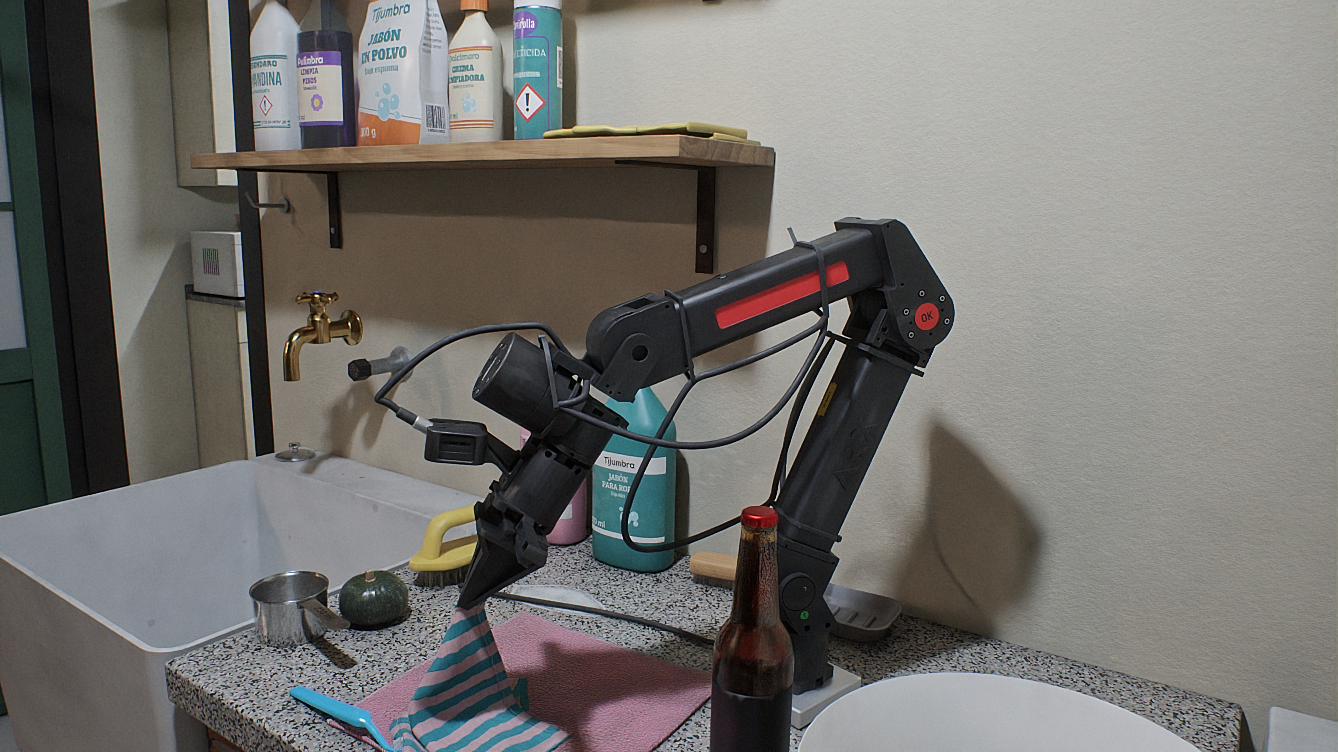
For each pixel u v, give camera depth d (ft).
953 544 3.169
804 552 2.546
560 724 2.535
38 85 7.018
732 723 2.120
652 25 3.568
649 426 3.510
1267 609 2.629
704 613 3.278
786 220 3.359
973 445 3.077
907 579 3.289
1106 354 2.791
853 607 3.295
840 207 3.229
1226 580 2.683
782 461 2.709
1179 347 2.670
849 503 2.580
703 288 2.391
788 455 3.501
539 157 3.142
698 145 2.899
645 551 2.496
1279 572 2.598
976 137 2.921
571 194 3.931
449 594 3.391
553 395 2.240
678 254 3.657
